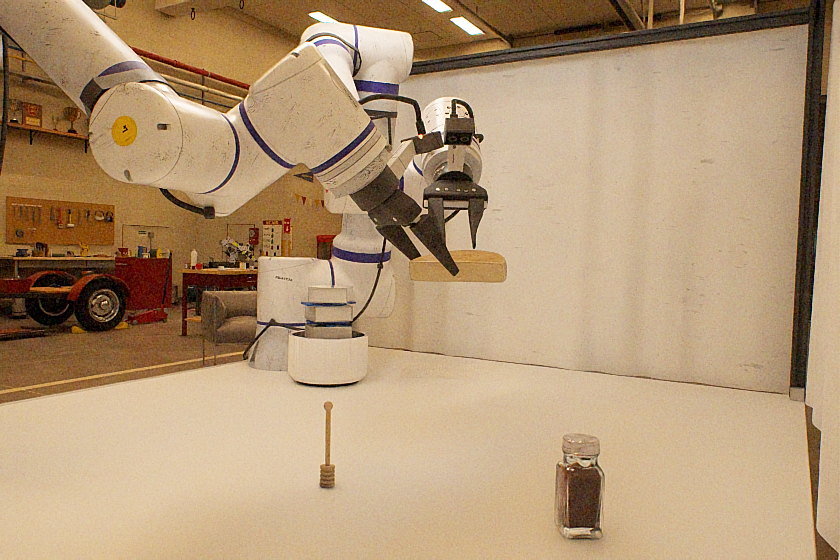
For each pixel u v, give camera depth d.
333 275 1.686
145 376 5.741
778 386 1.531
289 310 1.642
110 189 11.876
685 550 0.687
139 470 0.885
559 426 1.172
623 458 0.996
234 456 0.955
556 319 1.794
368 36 1.547
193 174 0.689
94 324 8.486
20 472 0.865
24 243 10.592
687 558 0.669
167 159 0.639
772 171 1.522
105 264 11.239
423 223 0.819
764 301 1.536
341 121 0.766
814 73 1.441
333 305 1.494
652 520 0.763
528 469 0.933
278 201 12.466
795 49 1.495
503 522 0.746
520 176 1.830
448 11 14.006
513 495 0.831
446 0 13.468
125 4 11.969
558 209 1.784
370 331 2.107
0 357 6.480
